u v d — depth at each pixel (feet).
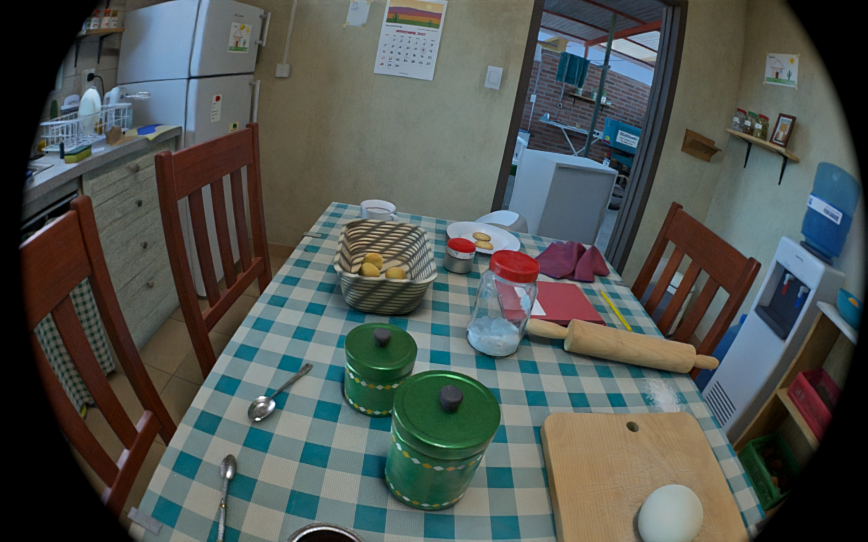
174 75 3.858
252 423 1.244
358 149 6.442
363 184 6.709
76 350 0.957
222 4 3.777
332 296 2.157
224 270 2.599
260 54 5.628
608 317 2.479
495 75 5.870
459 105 6.140
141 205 3.533
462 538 0.992
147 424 1.391
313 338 1.796
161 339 4.364
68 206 2.495
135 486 2.286
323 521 0.957
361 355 1.358
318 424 1.336
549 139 19.558
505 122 6.256
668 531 0.825
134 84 3.823
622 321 2.442
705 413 1.635
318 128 6.265
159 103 4.003
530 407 1.629
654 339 1.960
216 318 2.446
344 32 5.558
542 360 1.961
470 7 5.406
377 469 1.208
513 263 1.806
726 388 4.294
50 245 0.820
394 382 1.371
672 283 6.599
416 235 2.618
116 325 1.247
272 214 6.924
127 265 3.492
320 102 6.070
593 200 9.257
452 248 2.632
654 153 6.388
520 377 1.813
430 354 1.869
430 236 3.188
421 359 1.823
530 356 1.979
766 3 4.129
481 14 5.458
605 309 2.575
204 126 4.454
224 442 1.117
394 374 1.342
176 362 4.106
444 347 1.938
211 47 3.963
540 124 19.224
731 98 5.791
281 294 2.064
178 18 3.498
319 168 6.570
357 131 6.308
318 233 2.863
